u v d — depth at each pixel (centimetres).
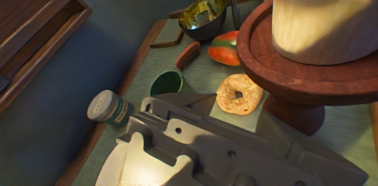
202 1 44.8
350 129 20.9
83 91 45.8
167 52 51.0
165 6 73.0
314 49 5.4
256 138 5.6
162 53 52.0
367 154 19.0
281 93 6.0
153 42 59.1
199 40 46.6
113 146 39.4
